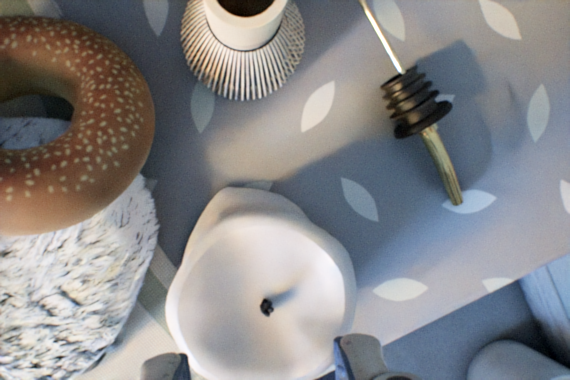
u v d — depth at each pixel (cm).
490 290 30.8
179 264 29.3
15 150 22.2
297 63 28.1
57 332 25.7
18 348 25.5
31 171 21.4
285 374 22.9
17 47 24.6
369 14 26.7
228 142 29.0
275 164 29.3
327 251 22.3
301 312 23.2
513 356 113.4
